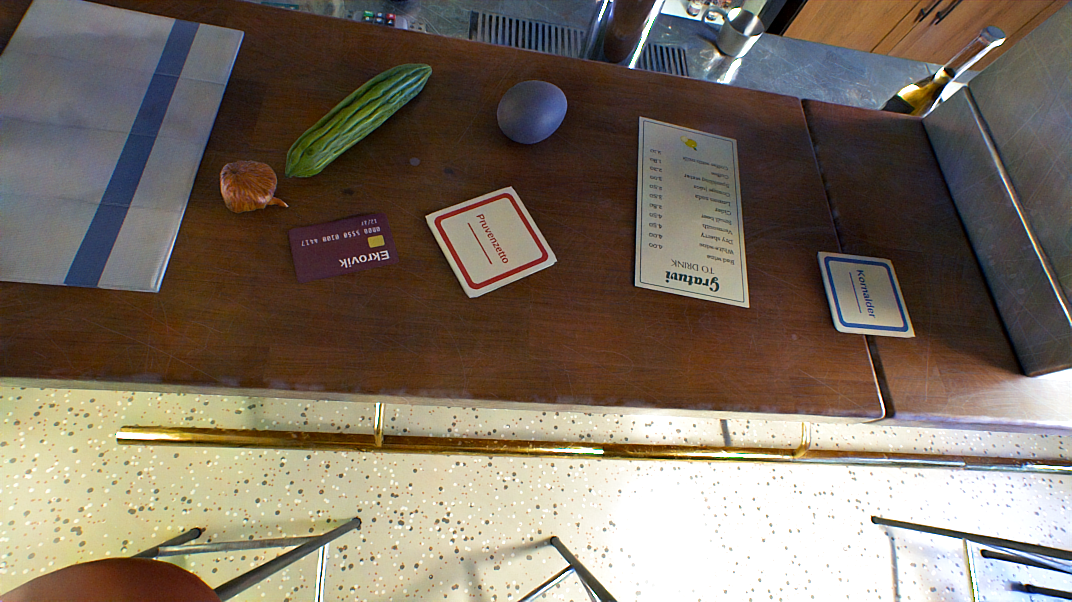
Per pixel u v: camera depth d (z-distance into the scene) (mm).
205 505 1262
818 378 484
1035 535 1675
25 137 425
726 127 597
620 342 458
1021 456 1787
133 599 572
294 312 412
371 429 1409
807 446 1349
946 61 2219
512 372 428
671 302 485
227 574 1216
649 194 532
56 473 1232
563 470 1465
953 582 1558
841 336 509
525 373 430
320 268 430
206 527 1245
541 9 886
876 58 1022
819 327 508
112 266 396
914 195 613
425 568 1300
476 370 423
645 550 1421
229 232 428
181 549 999
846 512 1580
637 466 1511
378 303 429
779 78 938
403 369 411
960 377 517
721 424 1616
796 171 590
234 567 1224
